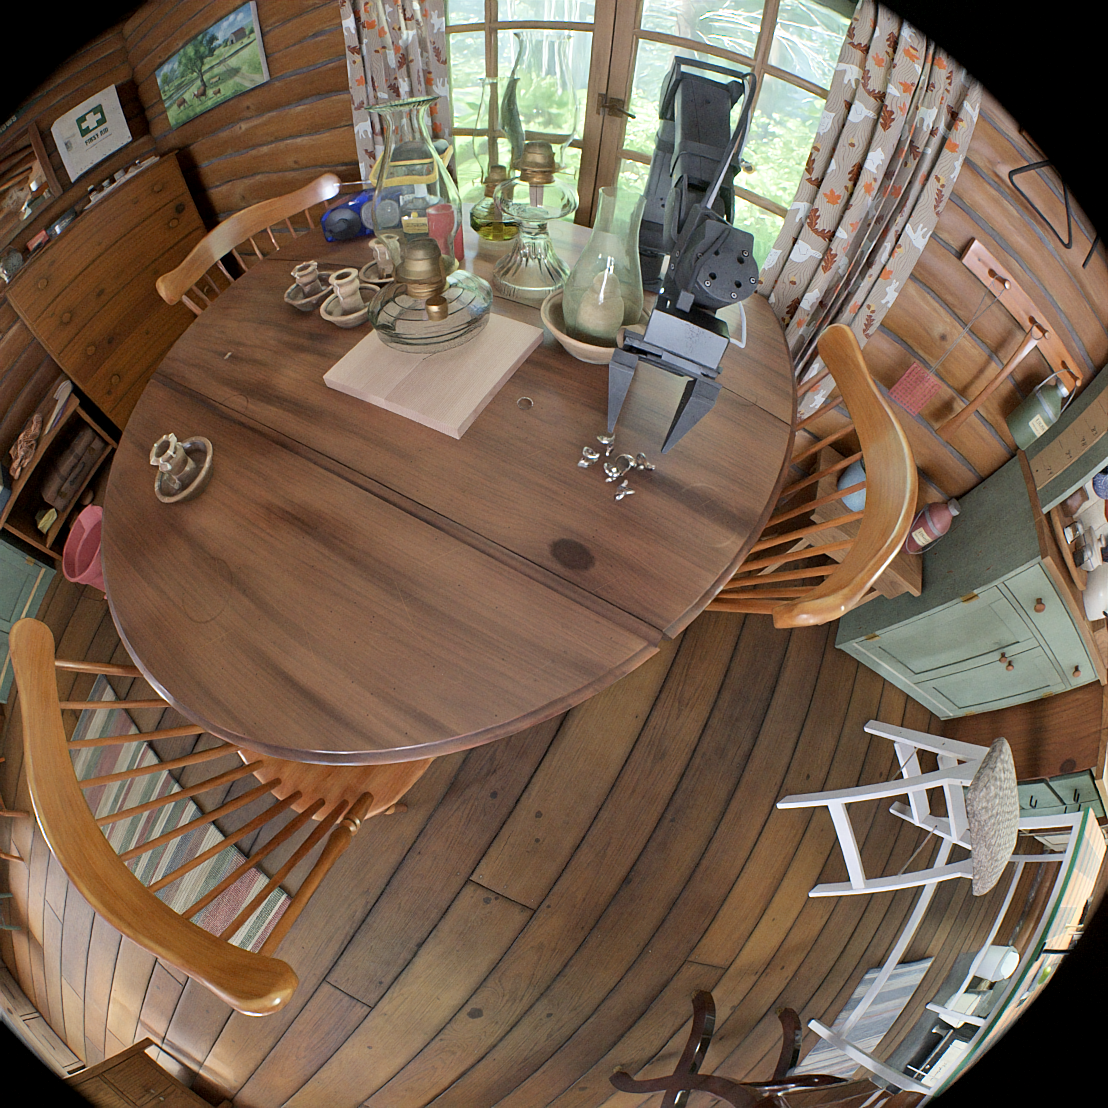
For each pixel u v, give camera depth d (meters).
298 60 0.399
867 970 0.630
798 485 0.576
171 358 0.577
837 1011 0.571
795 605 0.305
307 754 0.358
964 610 0.619
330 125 0.655
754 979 0.724
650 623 0.405
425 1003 0.742
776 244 0.533
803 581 1.210
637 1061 0.623
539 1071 0.625
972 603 0.585
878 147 0.202
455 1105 0.536
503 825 0.968
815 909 0.802
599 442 0.482
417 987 0.765
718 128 0.226
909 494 0.334
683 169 0.257
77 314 0.760
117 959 0.591
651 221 0.484
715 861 0.907
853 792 0.746
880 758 0.976
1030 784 0.410
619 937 0.834
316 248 0.696
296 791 0.588
